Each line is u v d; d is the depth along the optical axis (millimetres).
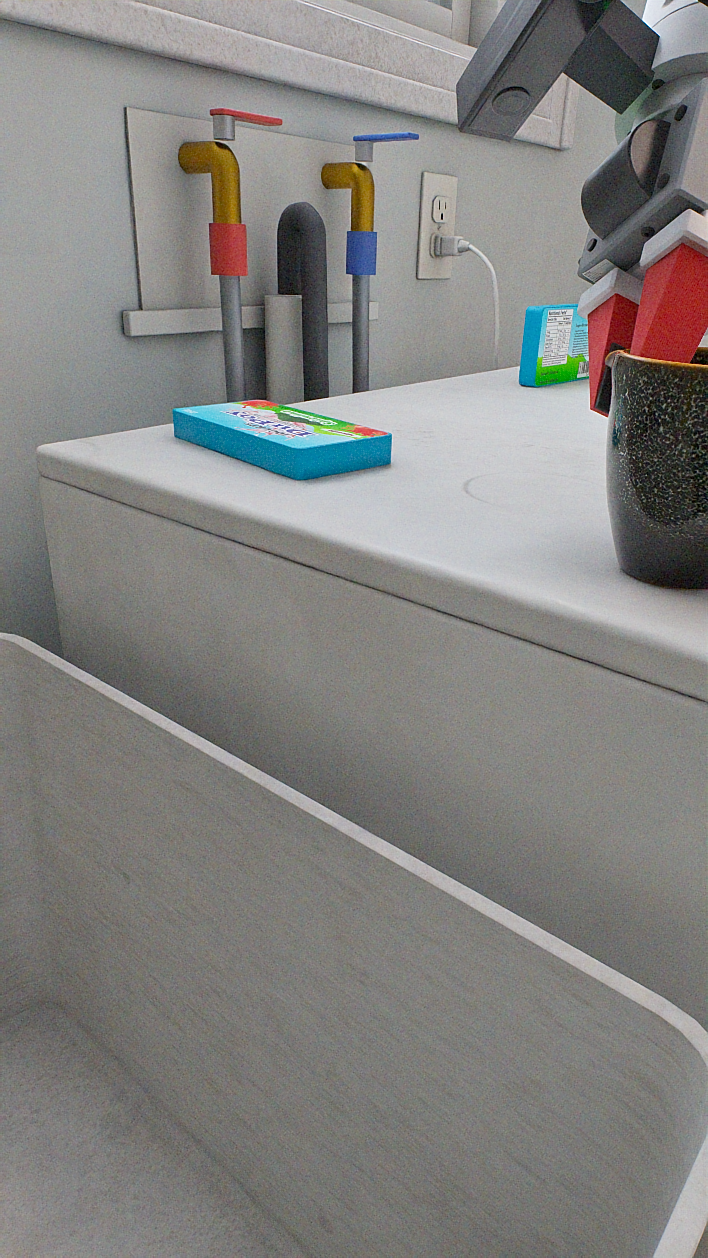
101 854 513
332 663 409
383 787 414
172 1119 545
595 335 368
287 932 404
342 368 923
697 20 341
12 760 551
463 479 485
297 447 466
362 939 368
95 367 684
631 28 346
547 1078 317
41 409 658
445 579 347
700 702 291
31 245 613
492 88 370
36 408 654
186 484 456
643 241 349
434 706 373
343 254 866
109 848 504
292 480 471
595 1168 313
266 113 743
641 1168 293
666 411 297
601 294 366
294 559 404
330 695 418
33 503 676
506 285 1136
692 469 300
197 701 500
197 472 481
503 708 348
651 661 297
